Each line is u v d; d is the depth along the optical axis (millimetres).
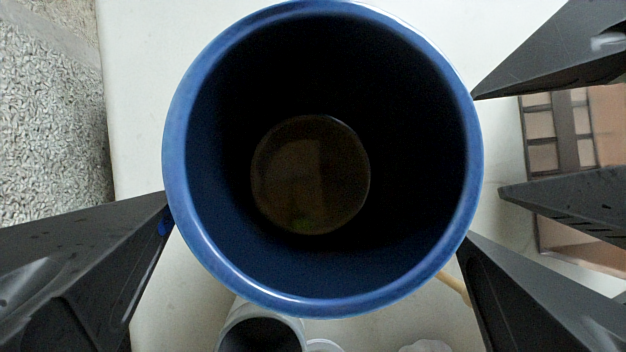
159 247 83
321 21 86
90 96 350
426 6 265
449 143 90
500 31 269
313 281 94
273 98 140
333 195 174
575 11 113
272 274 91
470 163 81
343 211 174
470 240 91
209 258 76
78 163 317
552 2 274
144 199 84
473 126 81
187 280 245
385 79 108
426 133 104
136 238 69
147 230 74
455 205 82
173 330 243
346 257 121
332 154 176
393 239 108
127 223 70
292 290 82
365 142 175
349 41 95
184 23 250
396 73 100
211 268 76
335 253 133
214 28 251
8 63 248
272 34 87
